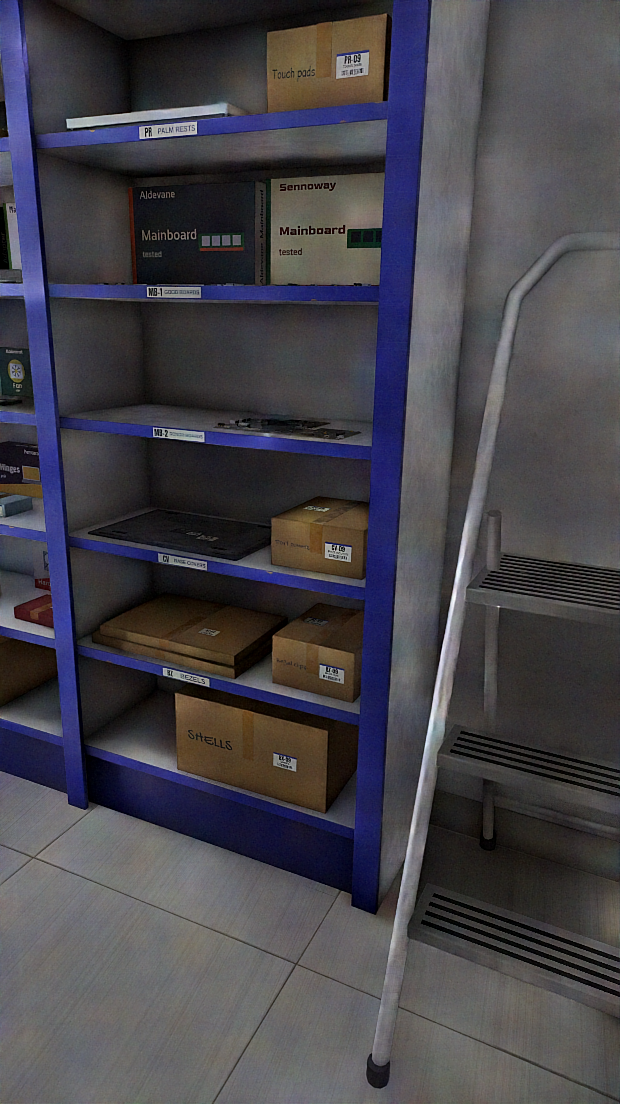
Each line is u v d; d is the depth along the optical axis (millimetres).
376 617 1274
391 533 1222
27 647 1892
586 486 1373
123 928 1401
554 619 1461
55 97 1379
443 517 1471
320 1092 1118
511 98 1267
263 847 1560
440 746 1158
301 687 1438
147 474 1774
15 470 1868
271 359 1564
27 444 1879
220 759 1545
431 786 1151
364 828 1400
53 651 1978
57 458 1487
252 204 1423
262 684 1460
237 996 1268
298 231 1393
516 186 1296
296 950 1360
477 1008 1257
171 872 1541
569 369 1334
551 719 1517
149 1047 1180
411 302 1118
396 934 1139
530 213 1298
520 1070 1159
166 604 1732
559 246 1182
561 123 1245
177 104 1509
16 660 1865
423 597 1425
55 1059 1161
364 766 1364
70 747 1692
